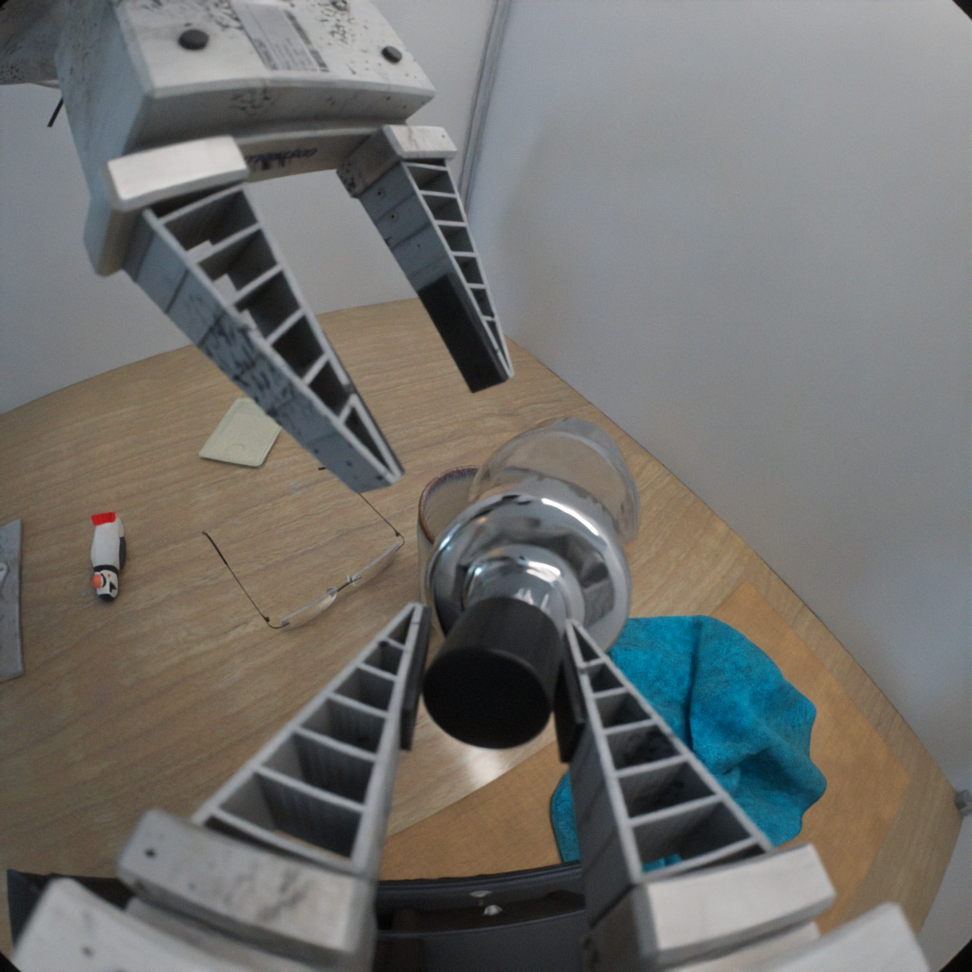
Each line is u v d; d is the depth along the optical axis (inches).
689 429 21.01
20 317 14.98
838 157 10.33
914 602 12.79
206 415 19.87
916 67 5.40
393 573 15.93
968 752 9.61
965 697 10.27
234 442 18.64
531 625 3.13
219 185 2.39
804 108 10.30
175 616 12.83
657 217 18.17
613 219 20.13
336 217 24.37
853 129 9.19
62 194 12.88
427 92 3.70
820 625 16.95
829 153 10.54
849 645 15.87
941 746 11.11
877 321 11.89
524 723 2.77
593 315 23.54
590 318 23.78
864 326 12.42
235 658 12.45
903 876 7.45
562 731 3.00
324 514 17.17
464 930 5.25
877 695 14.27
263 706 11.63
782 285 14.73
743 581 18.02
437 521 13.94
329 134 3.33
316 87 2.65
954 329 9.23
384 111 3.69
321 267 26.19
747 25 9.75
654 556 18.50
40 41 2.11
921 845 8.28
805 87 9.72
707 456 20.59
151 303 20.57
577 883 8.50
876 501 13.86
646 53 14.07
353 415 3.29
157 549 14.38
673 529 19.82
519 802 10.86
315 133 3.19
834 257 12.41
